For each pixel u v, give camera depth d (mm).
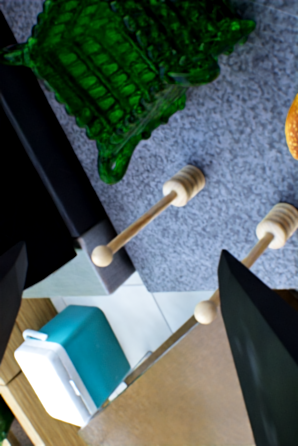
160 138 385
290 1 282
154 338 2183
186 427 1503
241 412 1308
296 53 295
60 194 445
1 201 413
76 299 2392
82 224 458
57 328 2270
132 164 416
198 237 415
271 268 387
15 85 426
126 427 1729
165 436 1604
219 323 1183
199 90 345
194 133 365
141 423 1652
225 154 359
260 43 304
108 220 479
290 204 349
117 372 2344
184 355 1326
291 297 1403
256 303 138
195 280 443
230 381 1269
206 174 377
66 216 449
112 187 444
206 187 384
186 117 362
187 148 375
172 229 428
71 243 465
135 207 440
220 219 392
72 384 2153
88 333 2235
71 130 438
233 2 301
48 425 2458
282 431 124
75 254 457
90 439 1958
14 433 2741
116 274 478
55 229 445
